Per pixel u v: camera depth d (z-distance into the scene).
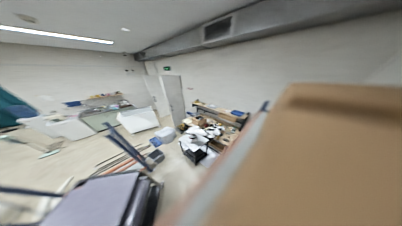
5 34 1.282
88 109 2.735
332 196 0.071
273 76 1.073
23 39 1.483
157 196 1.246
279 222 0.059
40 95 2.081
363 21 0.616
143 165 1.451
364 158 0.100
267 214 0.063
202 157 1.847
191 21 1.020
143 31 1.257
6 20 0.944
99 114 2.612
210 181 0.261
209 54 1.455
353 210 0.064
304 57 0.854
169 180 1.563
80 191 0.756
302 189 0.075
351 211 0.063
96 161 1.916
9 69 1.728
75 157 2.014
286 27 0.743
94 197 0.719
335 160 0.098
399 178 0.082
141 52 2.525
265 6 0.697
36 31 1.165
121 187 0.778
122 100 3.090
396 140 0.124
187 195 0.233
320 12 0.570
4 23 1.000
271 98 1.202
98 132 2.835
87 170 1.743
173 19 0.975
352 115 0.204
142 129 2.755
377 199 0.069
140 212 0.848
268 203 0.068
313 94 0.233
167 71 2.503
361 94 0.226
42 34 1.302
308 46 0.809
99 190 0.761
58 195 1.121
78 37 1.391
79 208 0.662
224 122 1.996
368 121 0.169
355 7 0.511
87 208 0.661
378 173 0.086
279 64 0.988
